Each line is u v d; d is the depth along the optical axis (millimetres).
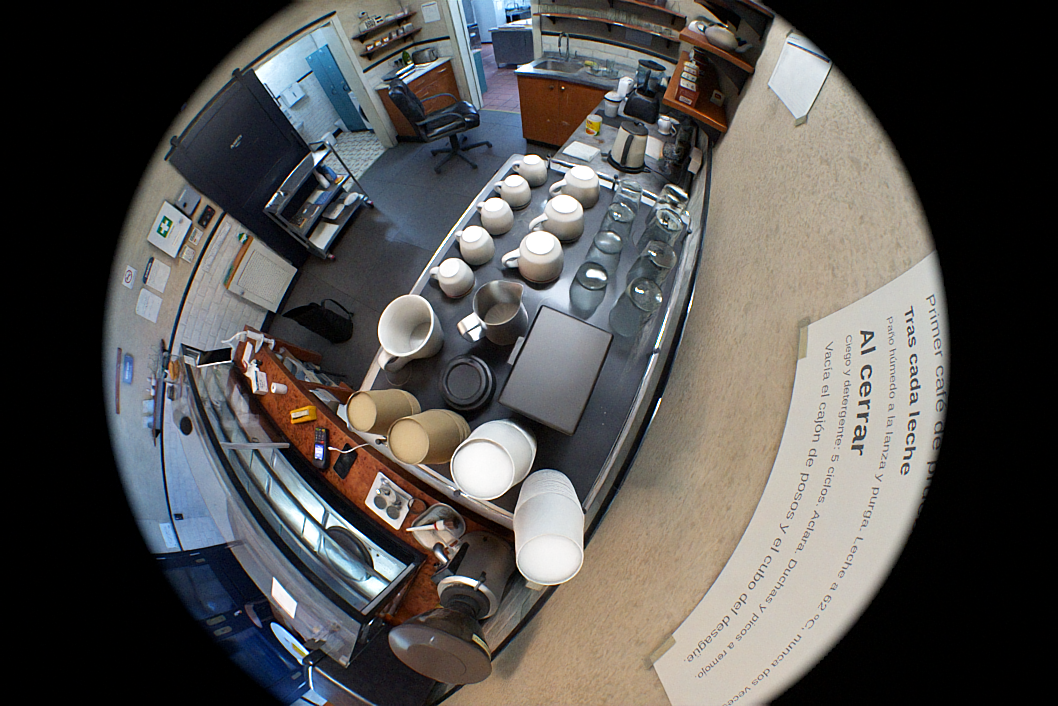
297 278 2065
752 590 91
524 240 427
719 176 545
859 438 68
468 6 2116
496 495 220
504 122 2341
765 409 197
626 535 347
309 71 1295
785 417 162
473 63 1781
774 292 234
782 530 103
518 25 1969
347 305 1958
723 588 119
